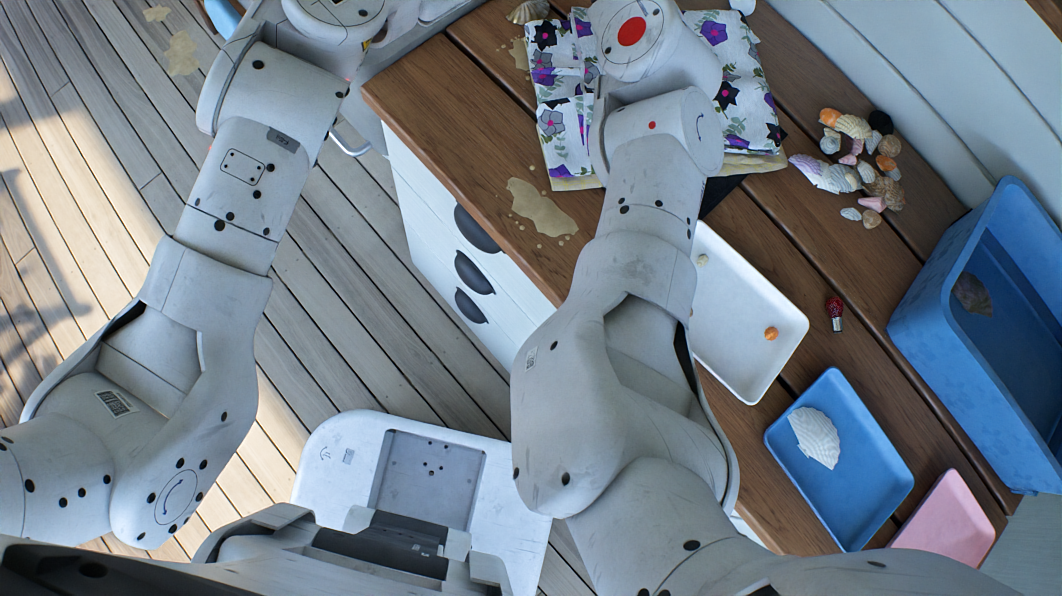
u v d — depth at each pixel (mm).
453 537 882
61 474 312
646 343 402
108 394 388
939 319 595
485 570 457
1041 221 617
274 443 1596
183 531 1470
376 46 511
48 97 1824
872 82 791
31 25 1913
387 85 795
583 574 1457
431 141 773
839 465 662
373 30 430
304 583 260
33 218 1702
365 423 1188
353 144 1767
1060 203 612
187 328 403
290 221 1702
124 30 1893
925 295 641
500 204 751
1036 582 723
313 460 1167
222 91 398
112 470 346
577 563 1465
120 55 1863
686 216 445
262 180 412
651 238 421
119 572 127
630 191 453
